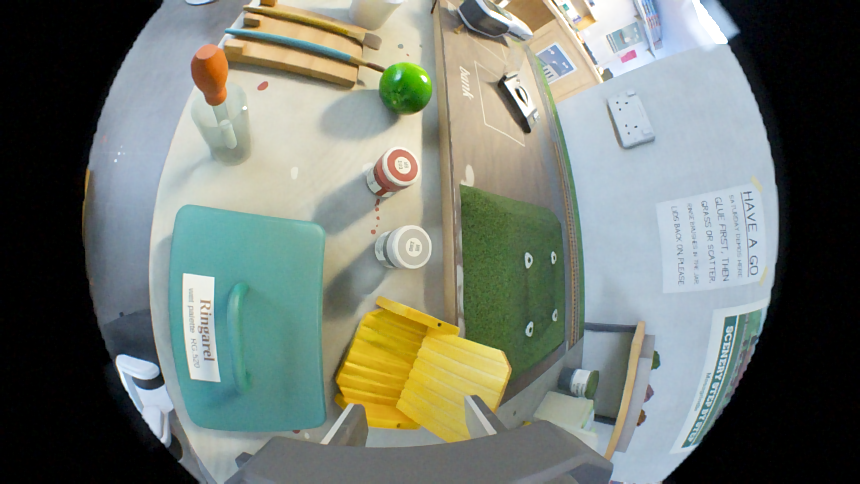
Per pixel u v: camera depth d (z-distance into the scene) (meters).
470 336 0.204
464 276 0.216
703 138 0.256
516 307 0.210
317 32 0.169
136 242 0.401
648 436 0.237
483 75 0.309
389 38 0.240
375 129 0.210
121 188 0.352
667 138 0.335
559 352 0.327
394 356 0.177
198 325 0.085
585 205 0.521
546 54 1.392
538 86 0.454
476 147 0.261
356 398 0.150
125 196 0.369
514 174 0.303
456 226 0.221
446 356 0.175
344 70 0.184
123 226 0.358
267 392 0.101
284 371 0.111
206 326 0.088
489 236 0.217
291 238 0.132
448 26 0.285
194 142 0.111
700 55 0.198
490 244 0.215
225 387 0.085
